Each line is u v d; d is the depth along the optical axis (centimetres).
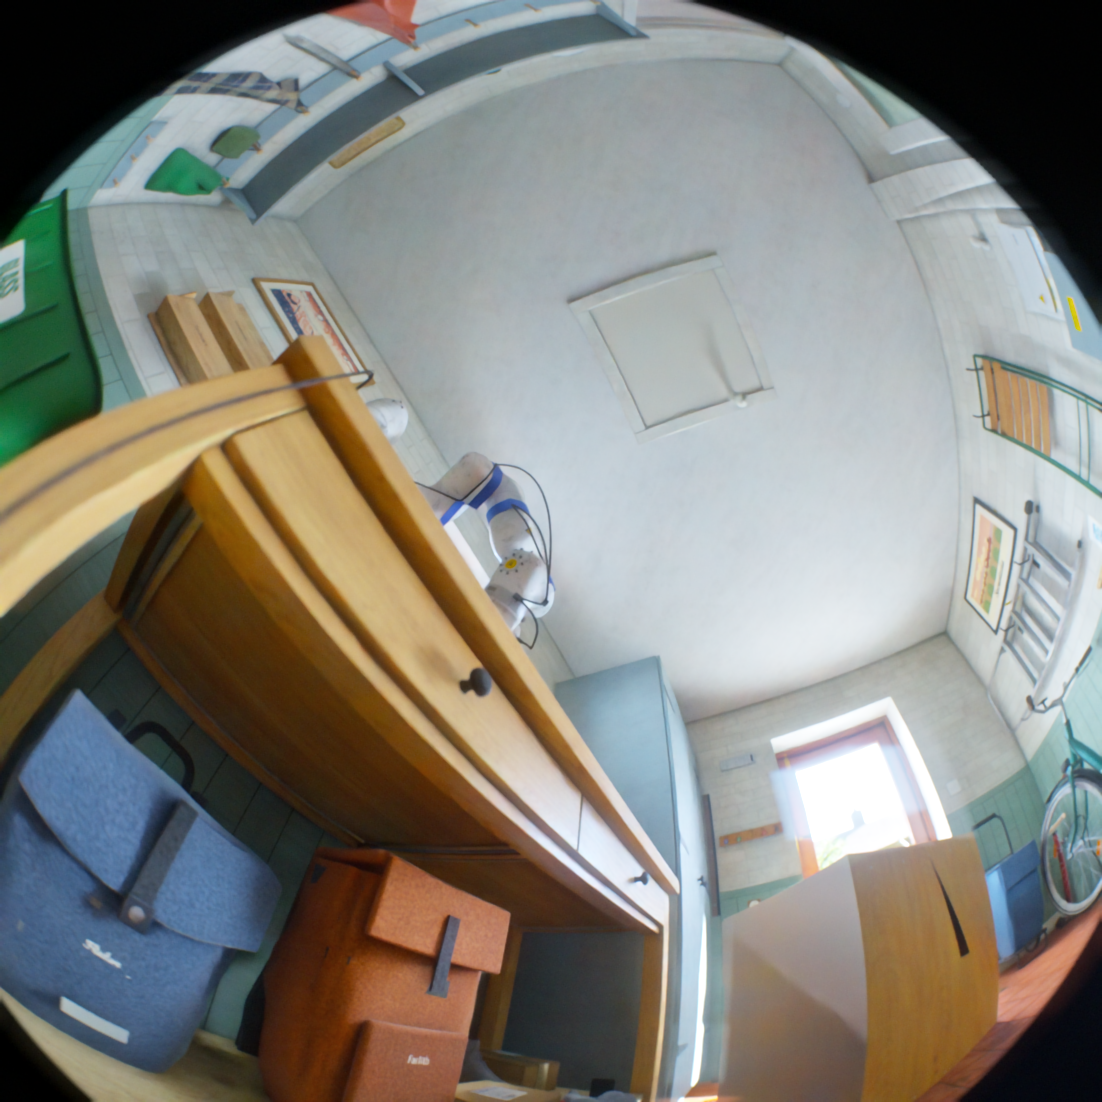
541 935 114.0
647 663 200.9
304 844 68.9
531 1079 50.7
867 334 106.4
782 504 170.5
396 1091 21.9
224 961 25.0
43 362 10.8
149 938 17.4
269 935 51.3
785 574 192.5
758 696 248.0
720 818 202.9
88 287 26.9
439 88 39.0
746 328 124.1
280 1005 27.4
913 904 45.0
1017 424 58.3
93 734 20.0
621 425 164.4
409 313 142.5
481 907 50.4
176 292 56.0
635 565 206.0
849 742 206.5
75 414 18.0
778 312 116.0
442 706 39.6
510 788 46.0
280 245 97.1
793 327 118.2
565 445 174.3
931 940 35.5
